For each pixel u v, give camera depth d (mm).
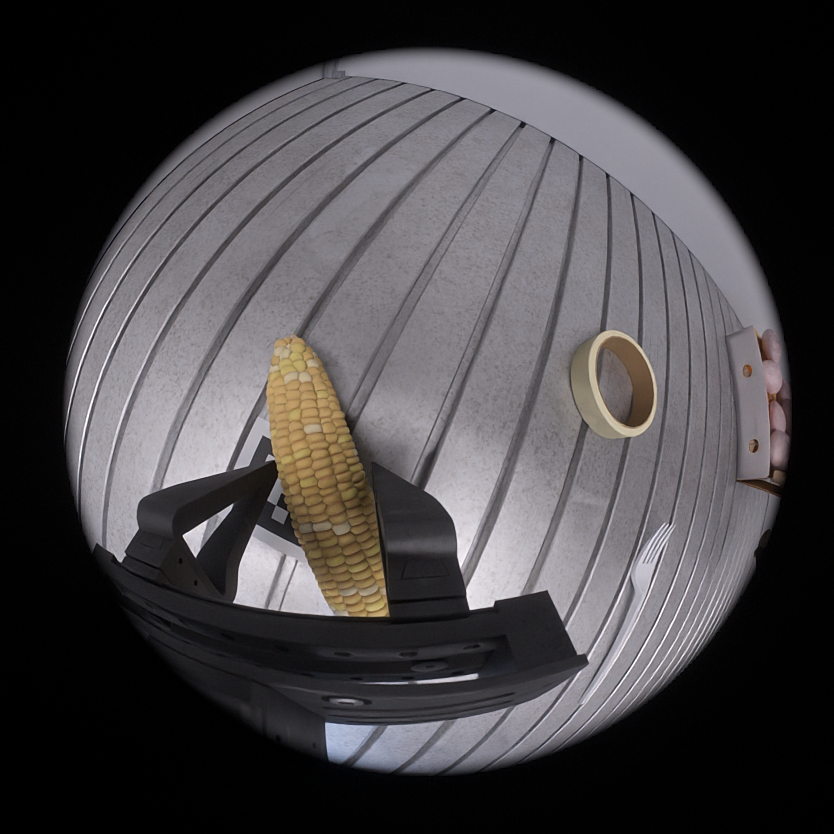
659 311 262
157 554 53
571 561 188
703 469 244
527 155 264
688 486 232
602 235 260
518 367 202
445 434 184
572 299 227
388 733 133
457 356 193
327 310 180
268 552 148
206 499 79
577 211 262
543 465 194
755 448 247
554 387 206
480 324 215
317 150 202
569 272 233
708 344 289
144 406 141
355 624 55
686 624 213
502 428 192
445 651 52
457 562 70
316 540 119
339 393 173
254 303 169
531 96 234
